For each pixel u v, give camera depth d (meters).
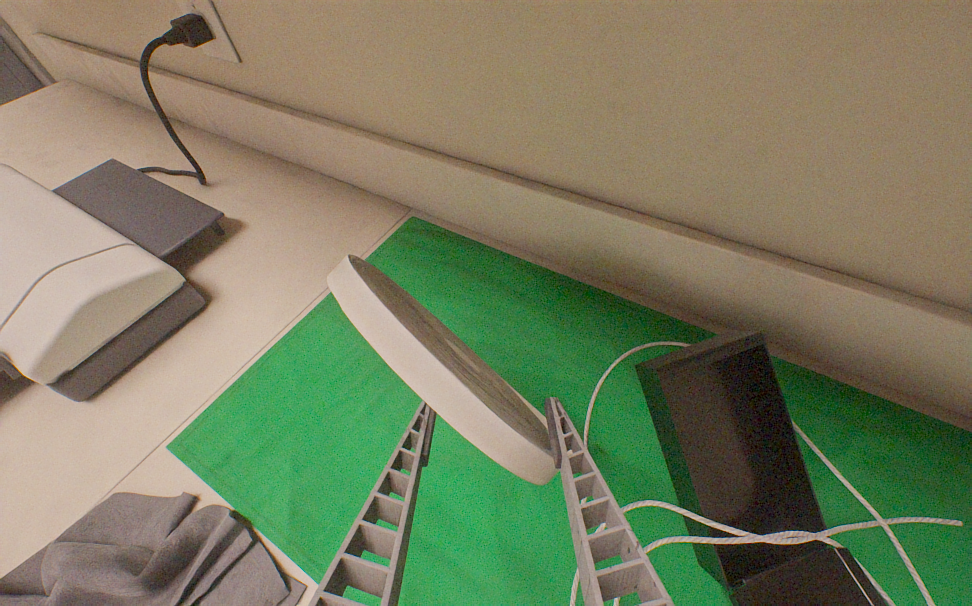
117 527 0.293
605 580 0.104
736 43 0.238
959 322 0.262
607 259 0.387
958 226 0.241
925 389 0.305
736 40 0.237
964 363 0.277
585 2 0.265
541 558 0.269
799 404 0.317
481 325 0.387
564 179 0.370
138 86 0.688
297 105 0.511
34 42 0.855
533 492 0.294
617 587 0.107
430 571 0.269
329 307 0.415
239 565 0.278
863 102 0.226
